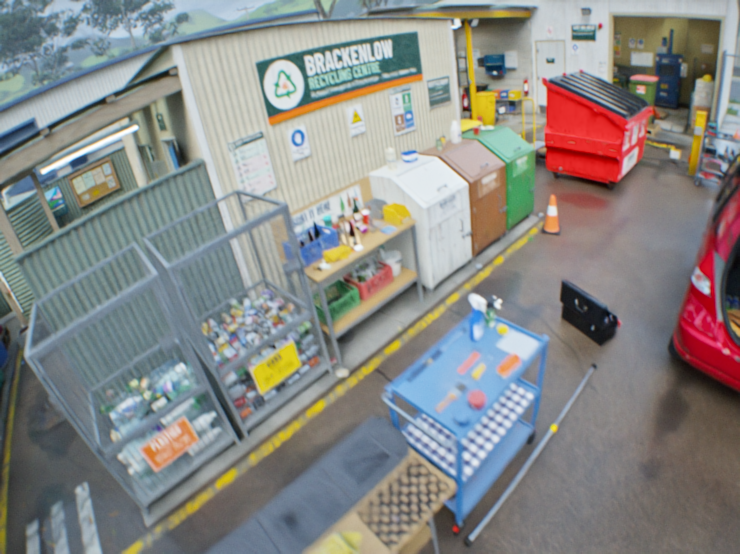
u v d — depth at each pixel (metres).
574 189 5.885
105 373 3.291
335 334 3.489
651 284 3.670
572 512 2.153
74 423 2.097
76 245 2.788
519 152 4.585
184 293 2.397
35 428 3.657
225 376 2.969
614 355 3.051
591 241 4.540
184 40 2.815
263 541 1.628
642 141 6.008
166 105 3.621
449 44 4.857
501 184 4.468
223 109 3.294
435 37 4.654
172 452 2.678
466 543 2.142
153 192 3.115
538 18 9.321
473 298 2.119
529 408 2.847
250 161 3.655
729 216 2.067
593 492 2.213
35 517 2.699
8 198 5.110
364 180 3.867
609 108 5.029
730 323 2.249
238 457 2.987
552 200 4.667
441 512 2.365
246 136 3.533
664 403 2.560
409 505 1.685
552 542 2.046
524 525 2.173
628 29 10.660
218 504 2.666
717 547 1.695
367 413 3.130
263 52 3.342
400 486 1.771
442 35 4.726
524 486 2.374
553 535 2.077
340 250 3.363
